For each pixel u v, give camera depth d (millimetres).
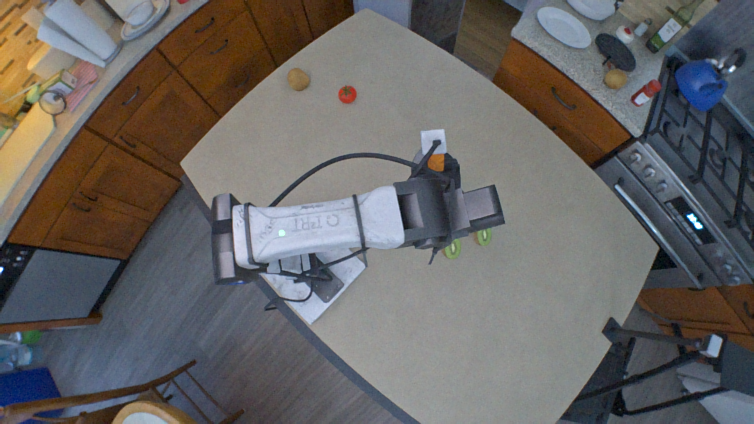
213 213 268
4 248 617
